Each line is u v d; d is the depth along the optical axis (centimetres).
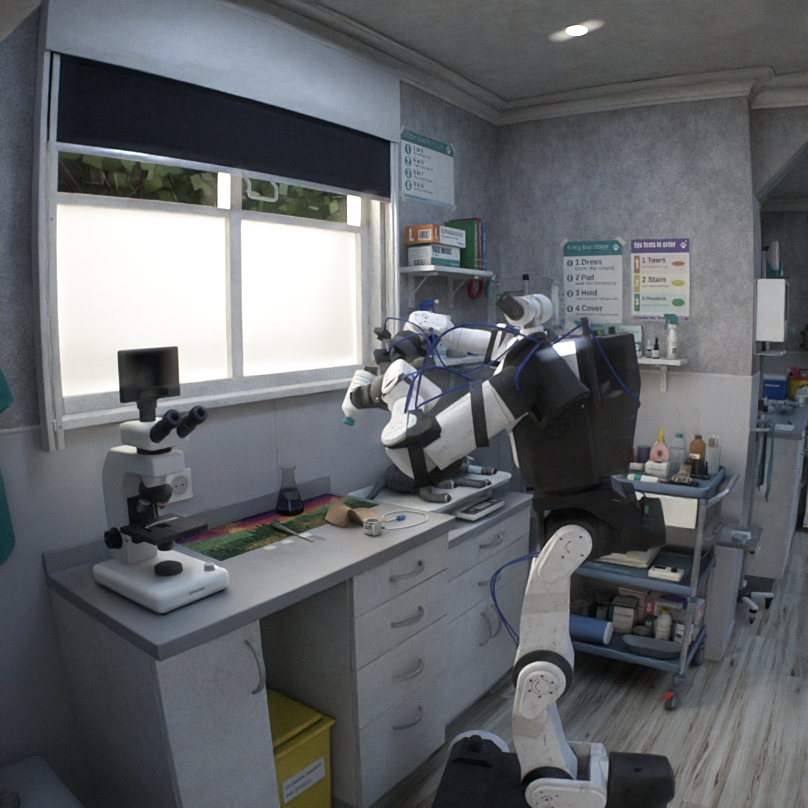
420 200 241.8
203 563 133.3
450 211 259.1
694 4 163.7
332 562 148.7
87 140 131.7
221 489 177.5
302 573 141.8
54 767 136.2
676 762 188.5
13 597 129.0
